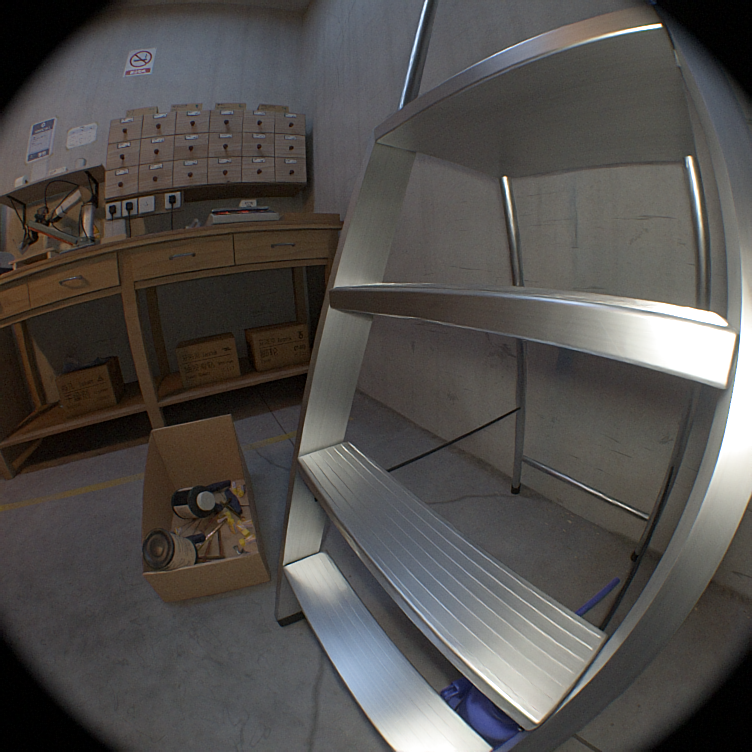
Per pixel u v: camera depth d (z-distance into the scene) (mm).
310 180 1636
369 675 237
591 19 69
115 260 846
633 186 394
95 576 439
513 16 387
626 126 165
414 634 430
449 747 145
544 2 301
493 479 864
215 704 261
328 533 699
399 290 213
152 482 646
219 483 847
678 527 92
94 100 798
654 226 387
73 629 280
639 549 451
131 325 961
